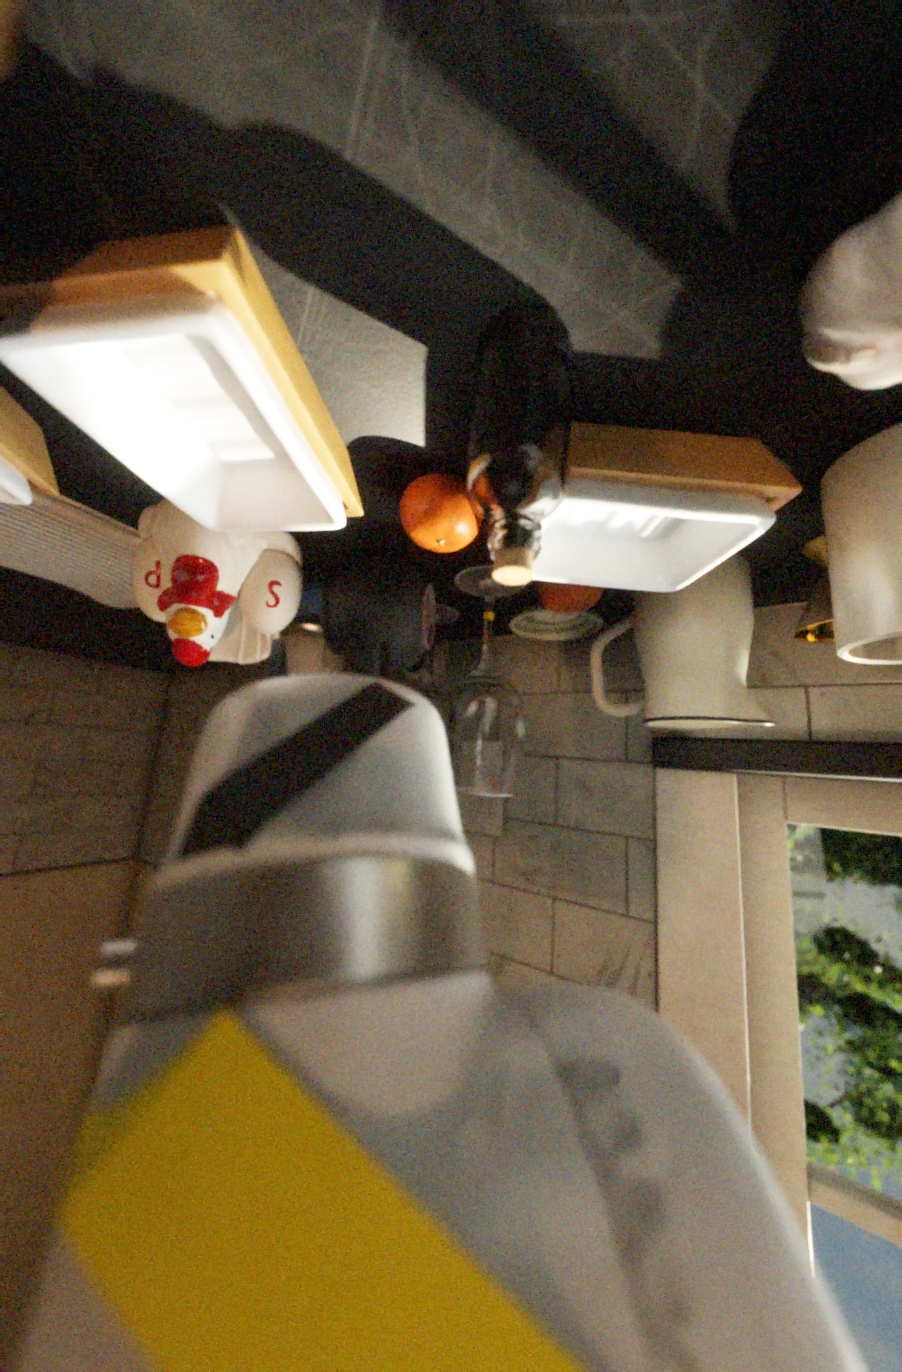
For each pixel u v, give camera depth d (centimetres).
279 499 22.4
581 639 49.7
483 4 9.1
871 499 19.2
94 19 9.7
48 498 29.6
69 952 92.6
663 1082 7.2
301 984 6.3
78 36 9.9
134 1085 5.9
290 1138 5.3
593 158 11.4
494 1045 7.5
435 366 18.0
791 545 29.4
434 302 15.5
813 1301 5.7
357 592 31.0
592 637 49.0
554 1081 7.0
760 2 8.8
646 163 11.4
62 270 12.6
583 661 49.1
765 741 36.4
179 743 101.5
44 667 90.4
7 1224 82.6
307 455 17.8
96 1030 95.9
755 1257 5.7
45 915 89.5
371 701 11.2
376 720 10.6
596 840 44.7
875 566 18.8
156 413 18.3
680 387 18.1
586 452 18.9
